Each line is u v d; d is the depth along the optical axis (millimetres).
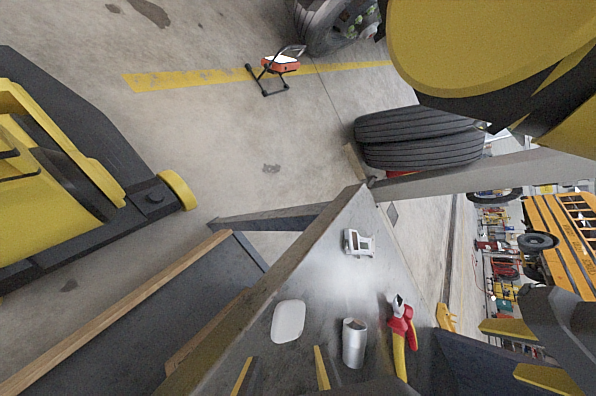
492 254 9392
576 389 153
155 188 635
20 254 235
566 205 8877
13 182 191
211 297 699
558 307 146
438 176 1619
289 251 240
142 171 651
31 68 519
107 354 508
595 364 129
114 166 604
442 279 3709
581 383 137
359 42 2601
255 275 831
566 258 6925
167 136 859
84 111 577
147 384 551
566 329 137
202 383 132
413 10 78
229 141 1063
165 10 934
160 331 588
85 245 525
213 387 135
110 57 763
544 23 58
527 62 65
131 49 815
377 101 2735
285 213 464
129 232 597
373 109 2586
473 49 72
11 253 226
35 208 217
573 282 6229
